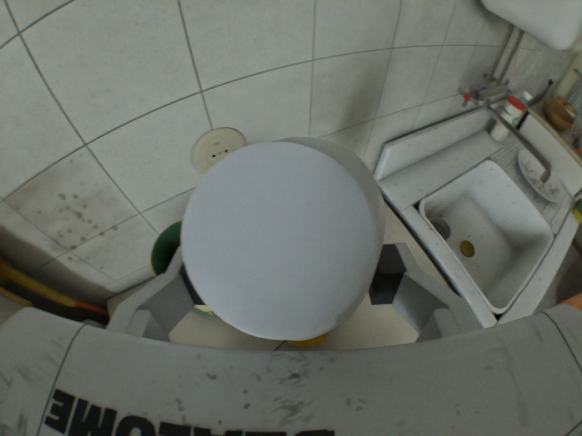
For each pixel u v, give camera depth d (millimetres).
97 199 295
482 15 332
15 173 190
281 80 306
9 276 230
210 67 247
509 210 683
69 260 340
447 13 306
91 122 217
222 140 333
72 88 178
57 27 126
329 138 447
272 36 249
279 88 315
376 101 424
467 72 474
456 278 490
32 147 188
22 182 204
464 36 368
